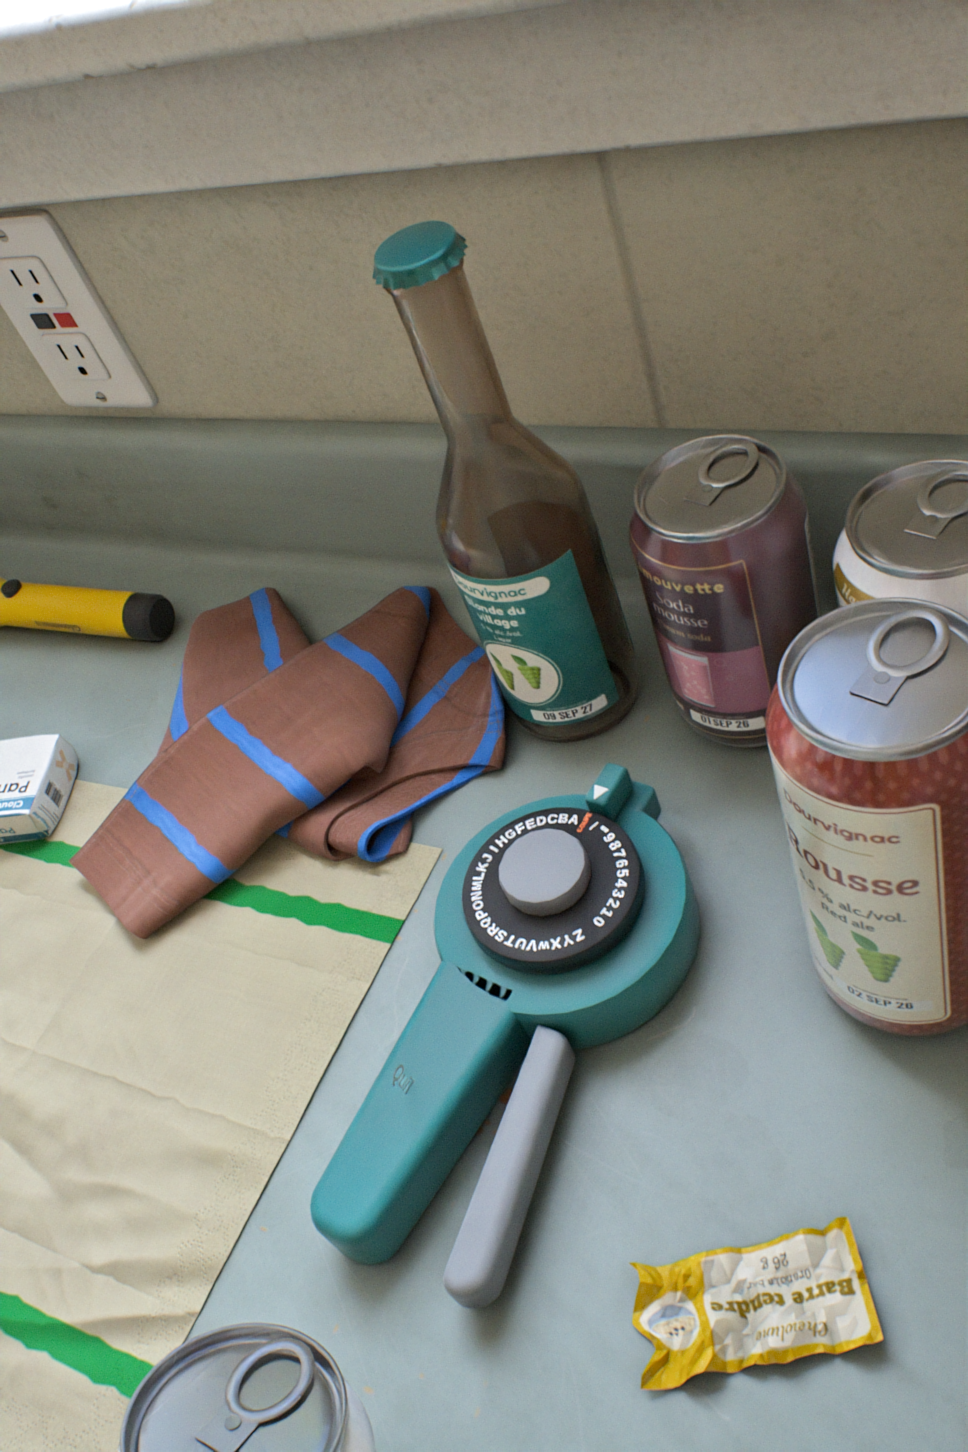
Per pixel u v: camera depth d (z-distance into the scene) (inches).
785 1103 17.08
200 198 21.94
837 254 17.87
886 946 15.09
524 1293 16.57
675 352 20.34
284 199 21.19
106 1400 17.36
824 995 17.88
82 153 21.50
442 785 22.41
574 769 21.89
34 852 24.74
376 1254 16.99
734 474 18.27
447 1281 16.02
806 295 18.57
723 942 18.90
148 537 29.81
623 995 17.65
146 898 22.27
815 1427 14.60
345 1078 19.43
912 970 15.38
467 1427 15.76
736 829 20.09
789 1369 15.06
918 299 17.89
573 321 20.70
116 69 18.34
